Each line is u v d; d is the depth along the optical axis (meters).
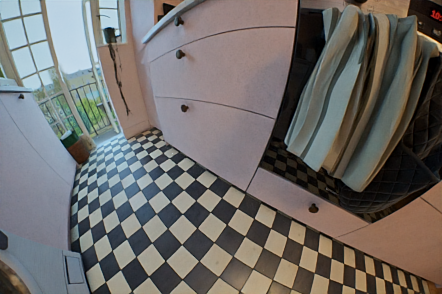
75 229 0.251
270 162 0.335
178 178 0.658
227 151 0.459
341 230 0.193
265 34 0.152
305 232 0.336
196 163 0.774
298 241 0.311
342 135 0.090
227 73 0.277
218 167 0.566
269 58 0.184
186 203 0.522
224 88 0.314
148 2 0.273
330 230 0.235
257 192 0.458
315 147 0.125
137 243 0.321
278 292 0.162
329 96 0.097
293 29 0.109
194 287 0.212
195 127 0.522
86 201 0.410
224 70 0.277
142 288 0.174
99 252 0.226
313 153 0.128
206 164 0.633
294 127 0.178
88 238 0.252
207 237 0.385
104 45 0.433
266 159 0.341
